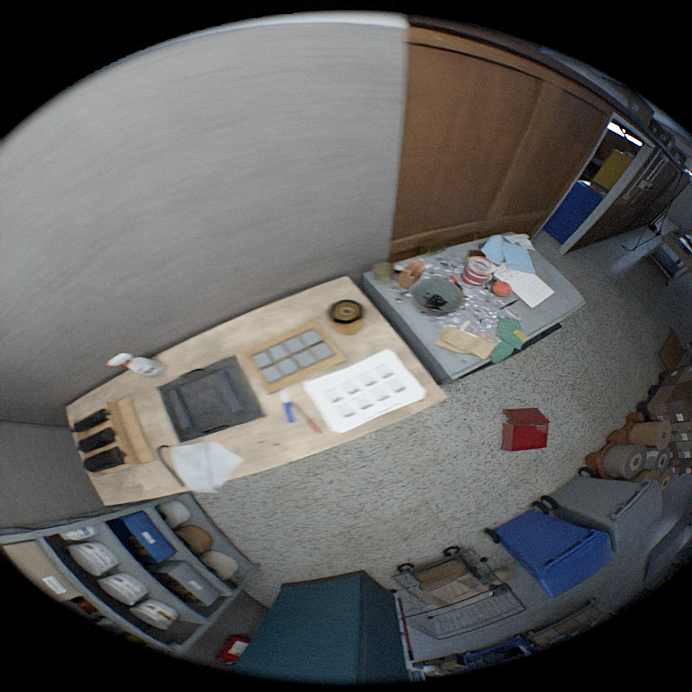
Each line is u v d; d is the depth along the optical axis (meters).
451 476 1.527
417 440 1.640
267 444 0.837
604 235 2.166
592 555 0.478
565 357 1.783
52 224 0.255
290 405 0.879
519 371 1.769
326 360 0.920
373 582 1.122
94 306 0.562
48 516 0.450
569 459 1.471
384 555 1.296
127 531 0.861
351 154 0.474
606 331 1.844
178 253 0.582
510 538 1.067
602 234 2.083
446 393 1.746
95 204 0.294
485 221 1.037
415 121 0.395
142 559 0.692
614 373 1.691
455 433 1.640
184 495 1.406
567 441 1.531
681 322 1.819
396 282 1.042
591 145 0.462
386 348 0.945
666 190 1.075
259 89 0.197
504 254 1.076
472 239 1.211
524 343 0.975
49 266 0.340
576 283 2.046
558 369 1.752
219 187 0.440
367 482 1.547
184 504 1.375
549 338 1.850
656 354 1.679
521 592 0.893
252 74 0.147
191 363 0.956
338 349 0.933
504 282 0.948
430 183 0.693
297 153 0.423
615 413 1.557
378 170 0.561
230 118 0.256
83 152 0.153
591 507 0.885
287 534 1.394
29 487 0.484
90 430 0.838
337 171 0.525
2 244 0.177
